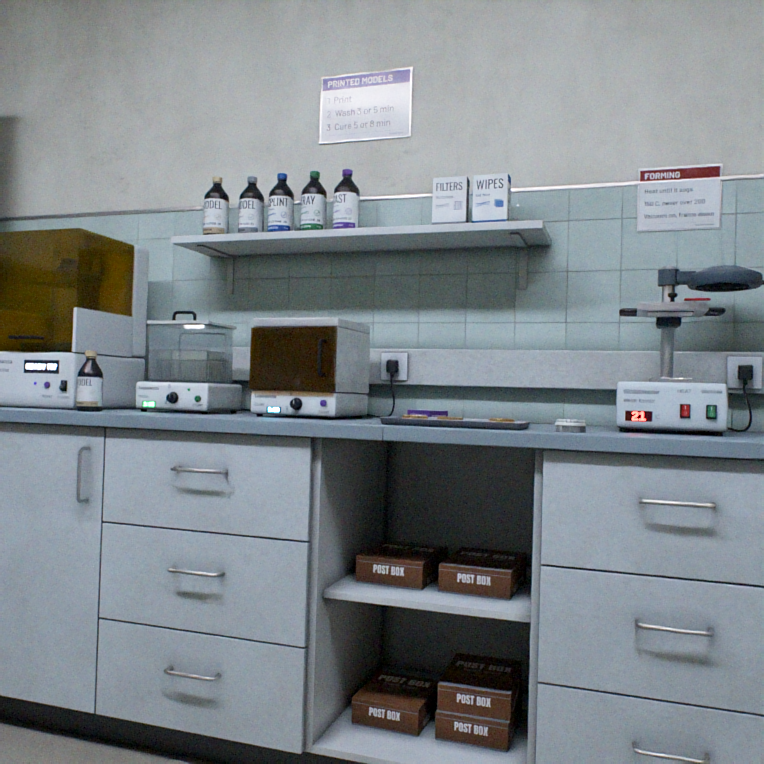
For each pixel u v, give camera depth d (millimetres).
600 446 1567
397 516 2312
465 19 2299
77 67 2754
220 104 2561
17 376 2228
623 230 2134
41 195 2791
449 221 2150
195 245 2355
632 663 1555
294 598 1798
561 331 2181
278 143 2488
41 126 2799
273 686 1809
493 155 2260
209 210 2366
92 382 2068
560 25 2208
